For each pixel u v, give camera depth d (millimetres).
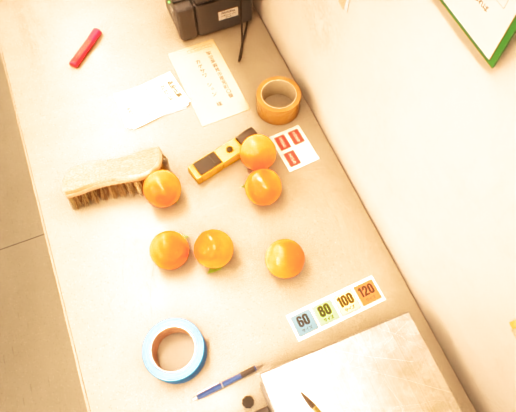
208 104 1140
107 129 1115
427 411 797
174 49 1211
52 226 1017
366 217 1021
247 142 1006
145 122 1119
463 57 567
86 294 957
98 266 981
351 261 981
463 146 628
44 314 1726
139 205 1036
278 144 1093
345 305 943
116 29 1239
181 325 881
